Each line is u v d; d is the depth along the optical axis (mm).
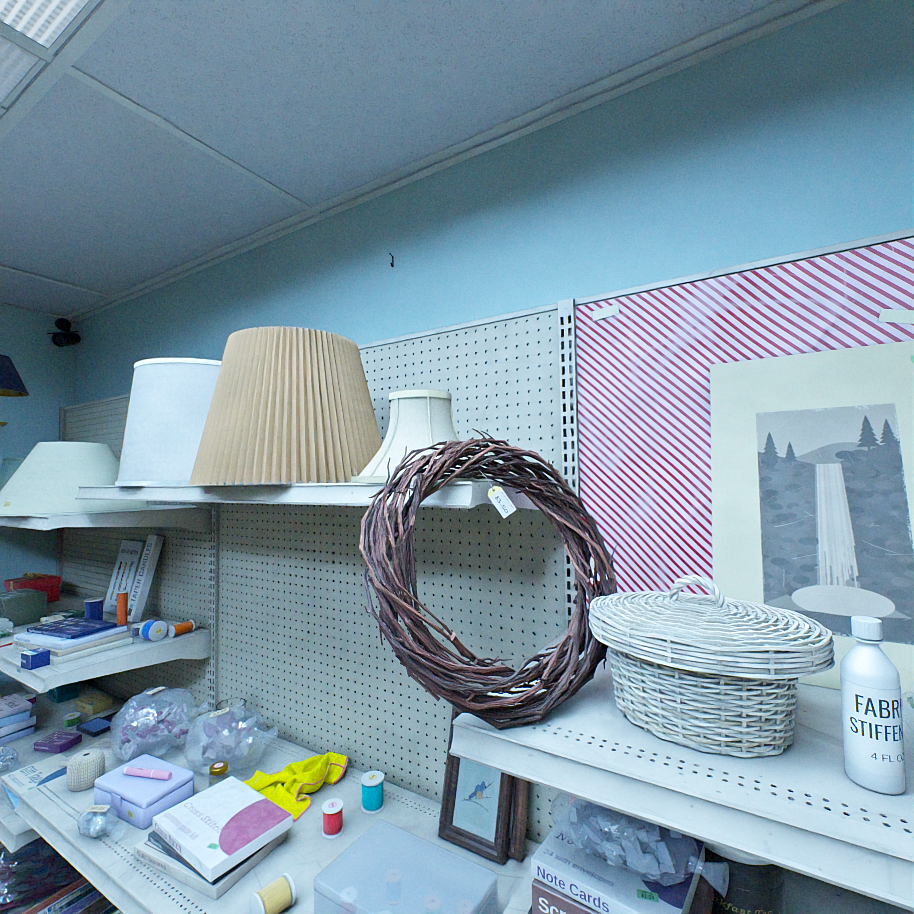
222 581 1604
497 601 1069
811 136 839
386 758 1220
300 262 1527
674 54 918
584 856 592
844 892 687
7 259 1732
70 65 921
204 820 987
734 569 740
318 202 1398
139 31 861
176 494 1044
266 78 965
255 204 1409
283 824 983
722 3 827
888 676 433
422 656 530
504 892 876
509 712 551
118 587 1857
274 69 945
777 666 452
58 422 2294
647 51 918
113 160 1206
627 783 471
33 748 1566
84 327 2332
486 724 565
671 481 887
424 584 1173
